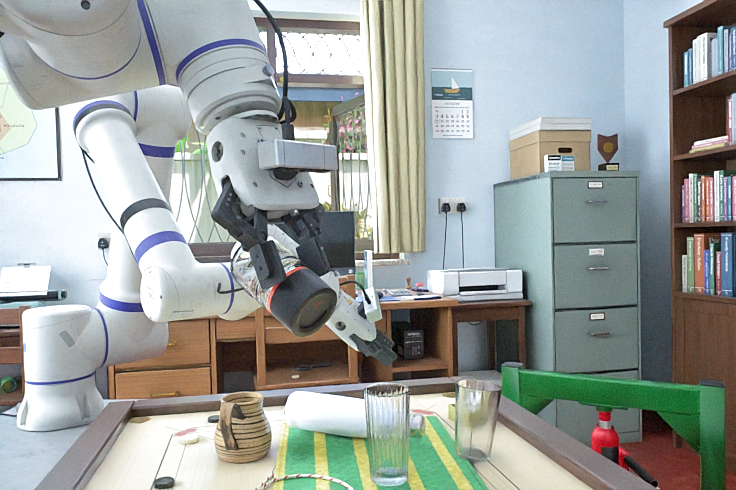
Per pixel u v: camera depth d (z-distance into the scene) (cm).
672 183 262.2
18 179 277.8
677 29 260.8
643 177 324.9
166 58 56.9
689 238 258.3
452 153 319.7
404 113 299.7
